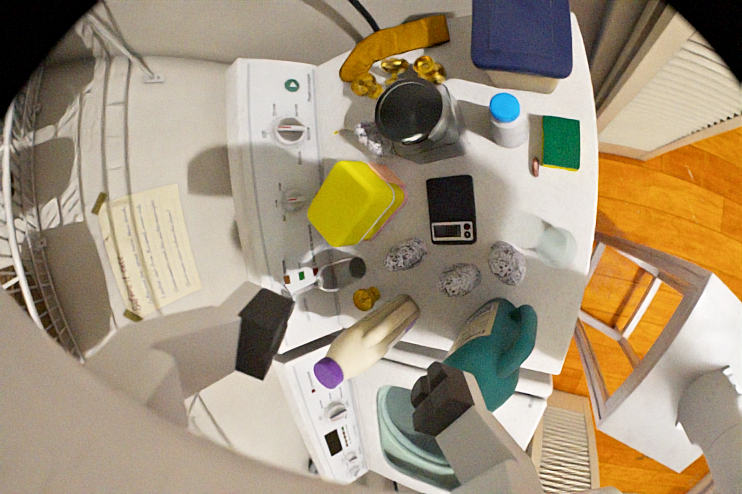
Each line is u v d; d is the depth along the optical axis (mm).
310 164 438
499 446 54
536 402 442
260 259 450
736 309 134
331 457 791
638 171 569
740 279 343
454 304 459
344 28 280
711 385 184
